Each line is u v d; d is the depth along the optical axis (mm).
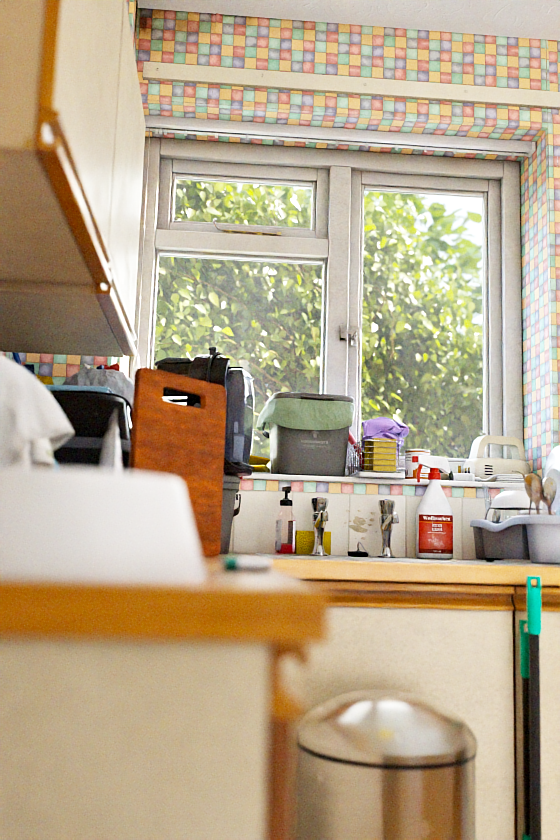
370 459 2239
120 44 1495
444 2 2299
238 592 559
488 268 2604
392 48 2407
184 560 640
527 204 2546
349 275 2555
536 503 1725
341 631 1588
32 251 1272
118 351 1861
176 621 553
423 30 2424
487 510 2062
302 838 1306
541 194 2437
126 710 549
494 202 2629
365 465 2276
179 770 546
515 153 2513
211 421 1592
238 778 549
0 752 539
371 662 1584
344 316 2504
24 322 1633
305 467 2206
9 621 545
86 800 539
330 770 1268
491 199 2630
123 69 1551
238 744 552
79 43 1093
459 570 1603
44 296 1452
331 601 1591
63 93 1002
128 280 1779
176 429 1516
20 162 969
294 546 2049
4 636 543
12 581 549
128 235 1744
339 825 1245
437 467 2123
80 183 1122
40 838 534
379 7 2329
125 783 542
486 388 2550
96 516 594
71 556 576
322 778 1277
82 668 551
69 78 1035
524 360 2517
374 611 1598
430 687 1586
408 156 2595
